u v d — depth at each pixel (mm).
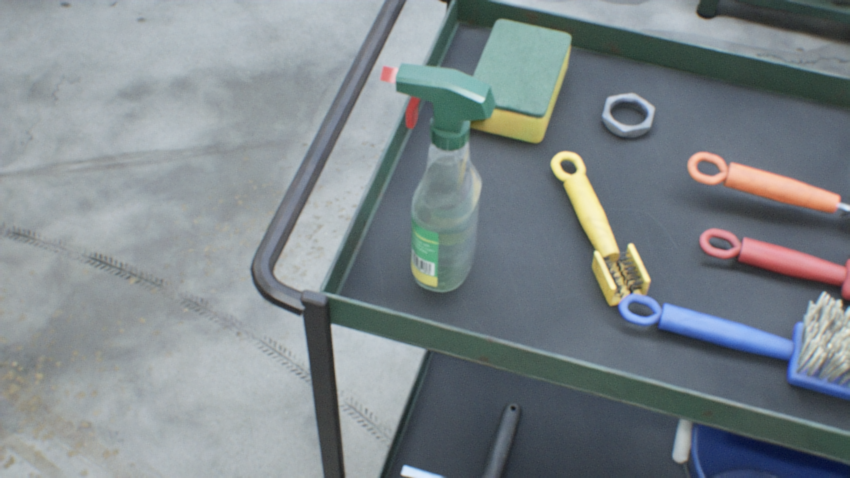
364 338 1973
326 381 1121
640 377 979
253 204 2154
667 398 986
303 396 1901
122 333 1972
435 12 2497
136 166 2208
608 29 1260
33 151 2229
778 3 2417
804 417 1001
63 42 2422
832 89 1228
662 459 1650
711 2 2462
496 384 1723
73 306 2005
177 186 2179
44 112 2294
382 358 1949
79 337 1965
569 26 1273
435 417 1687
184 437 1850
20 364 1930
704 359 1037
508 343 998
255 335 1974
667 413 1004
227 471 1814
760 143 1204
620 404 1705
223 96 2329
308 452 1837
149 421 1867
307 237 2108
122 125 2275
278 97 2329
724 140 1205
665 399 989
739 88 1254
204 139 2255
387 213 1137
